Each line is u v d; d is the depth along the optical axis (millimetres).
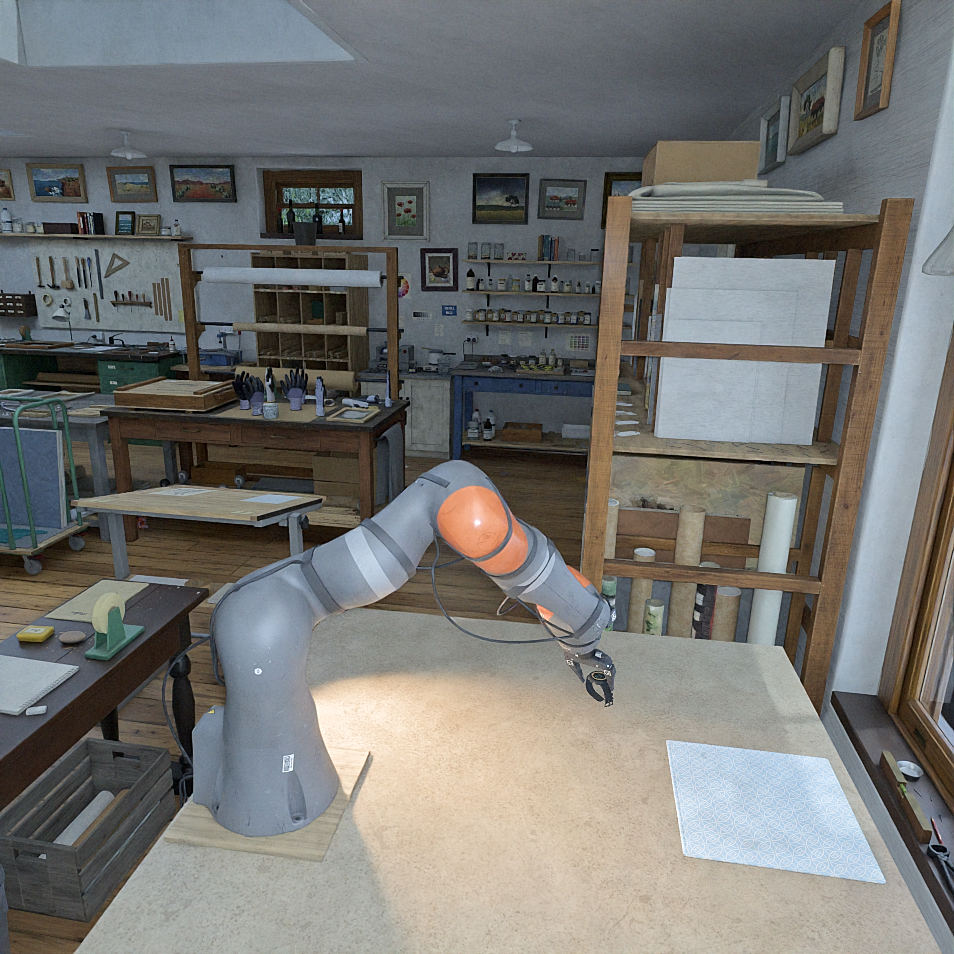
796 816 1366
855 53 2601
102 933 1101
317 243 7008
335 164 6773
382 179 6739
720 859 1262
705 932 1125
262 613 1204
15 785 1669
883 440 2138
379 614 2116
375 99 4337
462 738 1572
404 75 3766
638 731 1609
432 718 1638
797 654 2794
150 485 5354
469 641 1976
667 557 2817
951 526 2017
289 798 1302
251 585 1253
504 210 6617
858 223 2145
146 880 1196
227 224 7110
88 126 5461
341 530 4988
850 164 2575
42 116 5097
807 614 2575
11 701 1783
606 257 2143
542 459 6929
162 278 7341
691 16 2790
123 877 2158
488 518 1227
